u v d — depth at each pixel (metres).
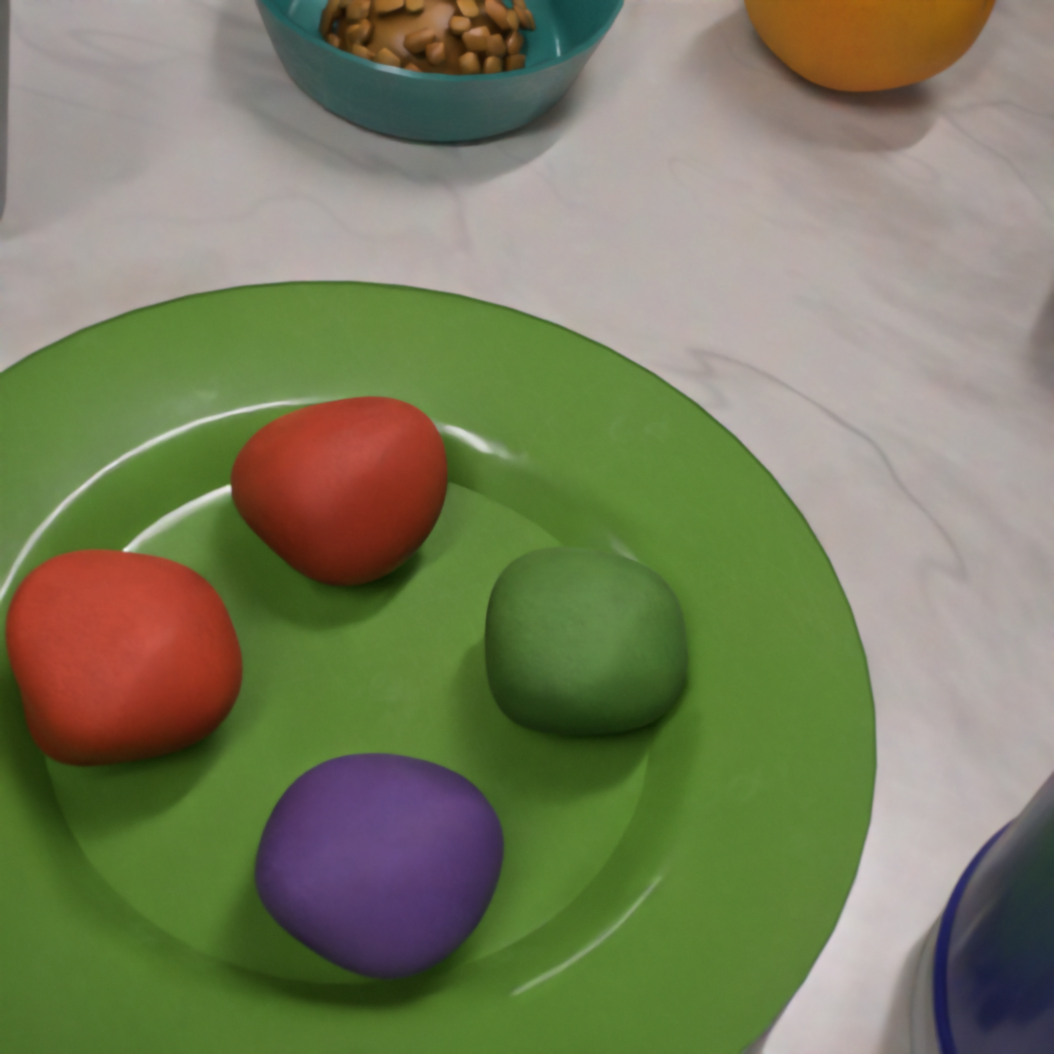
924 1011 0.311
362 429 0.338
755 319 0.424
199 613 0.312
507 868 0.322
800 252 0.441
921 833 0.342
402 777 0.296
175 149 0.432
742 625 0.349
